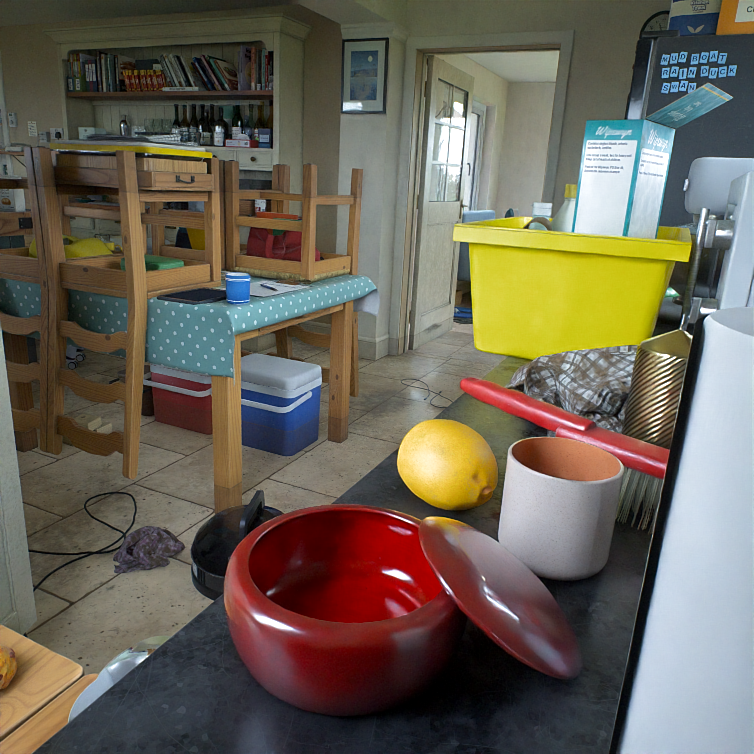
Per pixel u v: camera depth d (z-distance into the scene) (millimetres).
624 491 539
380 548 433
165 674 349
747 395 184
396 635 309
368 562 434
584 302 960
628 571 467
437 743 315
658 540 248
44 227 2160
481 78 6616
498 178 7792
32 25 5279
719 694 201
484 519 529
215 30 4196
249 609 323
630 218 935
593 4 3504
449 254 5059
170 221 2426
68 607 1780
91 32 4616
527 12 3655
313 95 4347
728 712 200
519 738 320
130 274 2041
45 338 2265
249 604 325
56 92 5341
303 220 2494
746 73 2447
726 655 198
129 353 2103
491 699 343
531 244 946
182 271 2242
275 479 2592
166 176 2046
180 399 3004
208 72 4391
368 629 309
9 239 3632
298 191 4517
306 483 2572
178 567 1984
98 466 2621
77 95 4891
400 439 3061
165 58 4537
